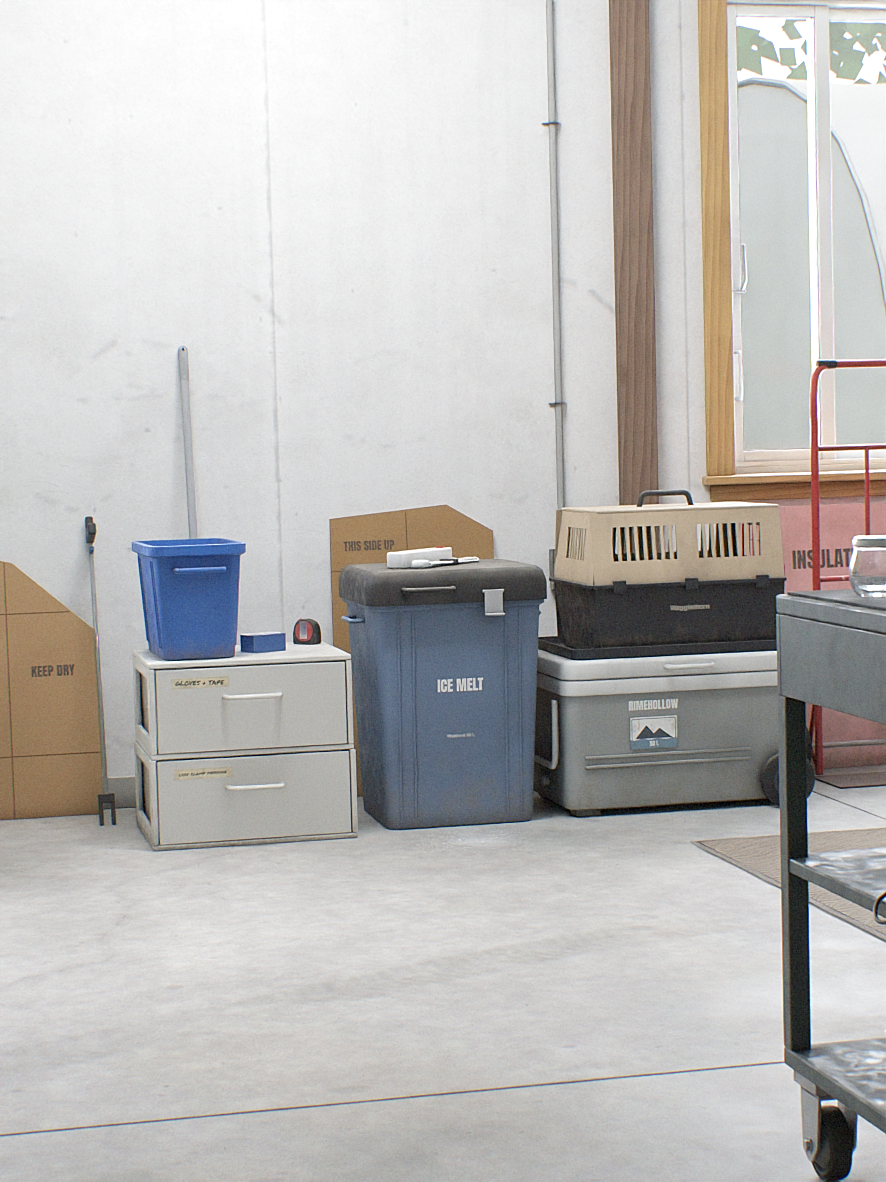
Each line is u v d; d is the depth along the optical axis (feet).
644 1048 12.542
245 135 21.088
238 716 18.994
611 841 18.820
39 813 20.725
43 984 14.380
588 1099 11.618
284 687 19.069
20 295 20.705
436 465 21.677
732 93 22.515
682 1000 13.566
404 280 21.506
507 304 21.747
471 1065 12.296
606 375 22.011
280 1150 10.921
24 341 20.736
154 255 20.960
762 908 16.074
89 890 17.341
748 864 17.579
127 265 20.909
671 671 20.031
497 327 21.737
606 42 21.823
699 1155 10.683
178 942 15.476
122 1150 10.984
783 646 10.190
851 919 15.564
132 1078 12.215
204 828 18.982
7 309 20.686
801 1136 10.927
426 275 21.551
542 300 21.823
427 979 14.249
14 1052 12.797
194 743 18.923
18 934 15.858
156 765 18.957
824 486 22.532
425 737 19.566
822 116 22.742
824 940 15.035
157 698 18.832
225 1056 12.601
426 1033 12.973
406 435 21.595
